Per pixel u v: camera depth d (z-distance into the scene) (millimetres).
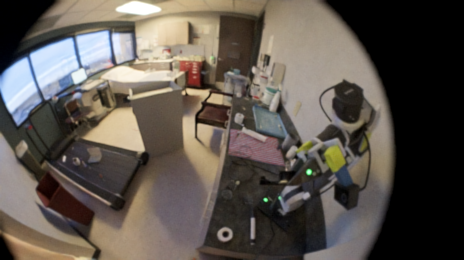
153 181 1550
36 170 1267
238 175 555
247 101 1114
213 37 2530
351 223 148
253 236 360
